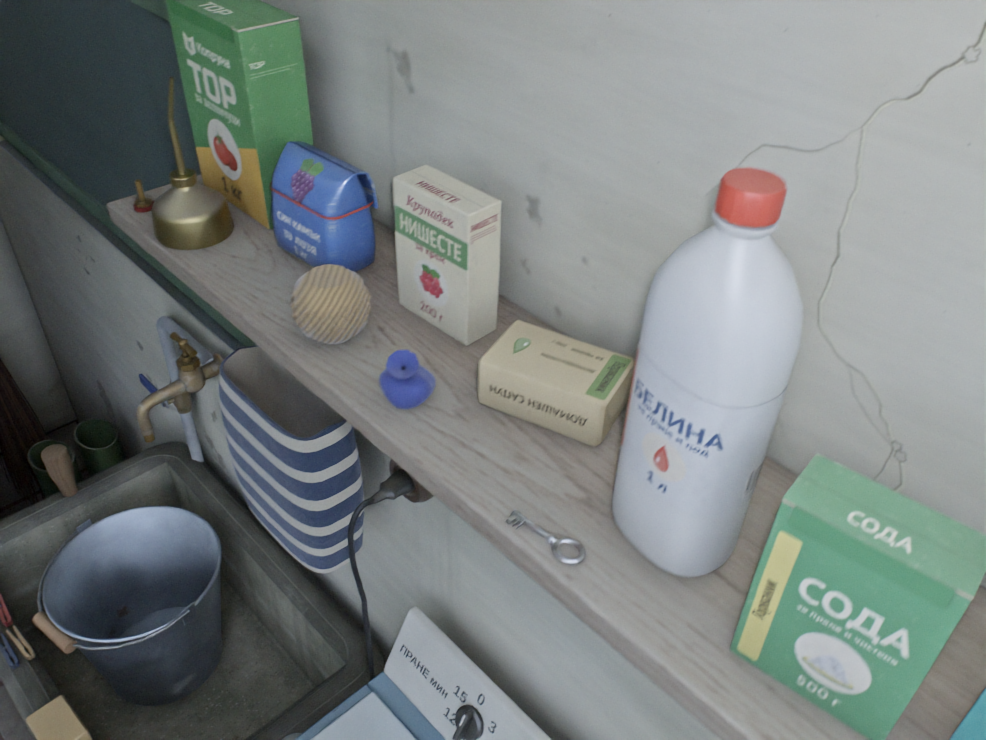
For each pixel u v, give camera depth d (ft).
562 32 1.894
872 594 1.276
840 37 1.453
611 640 1.623
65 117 4.675
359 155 2.717
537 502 1.830
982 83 1.324
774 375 1.362
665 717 2.773
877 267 1.577
